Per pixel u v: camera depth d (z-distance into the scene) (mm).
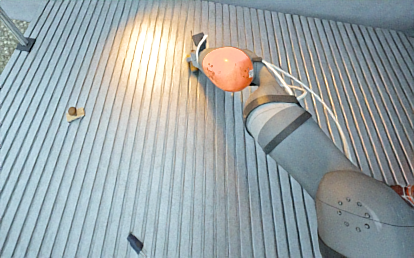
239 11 1136
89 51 989
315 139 486
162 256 634
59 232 665
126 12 1115
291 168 494
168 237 657
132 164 765
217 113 855
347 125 844
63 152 770
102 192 712
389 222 323
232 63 662
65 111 856
